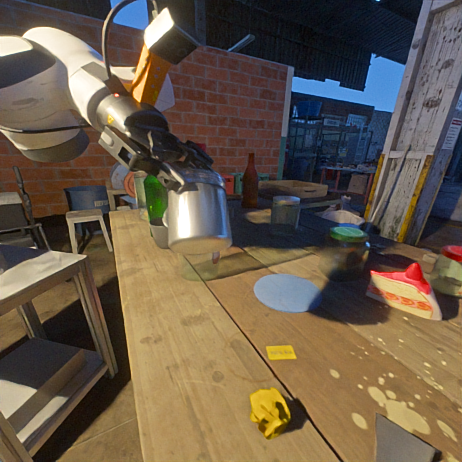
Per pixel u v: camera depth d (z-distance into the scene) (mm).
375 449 198
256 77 3441
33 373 802
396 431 211
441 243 2650
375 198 2521
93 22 2417
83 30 2404
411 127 2205
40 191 2724
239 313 371
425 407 239
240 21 8489
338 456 203
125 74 287
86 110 280
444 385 262
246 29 8684
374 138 13938
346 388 257
